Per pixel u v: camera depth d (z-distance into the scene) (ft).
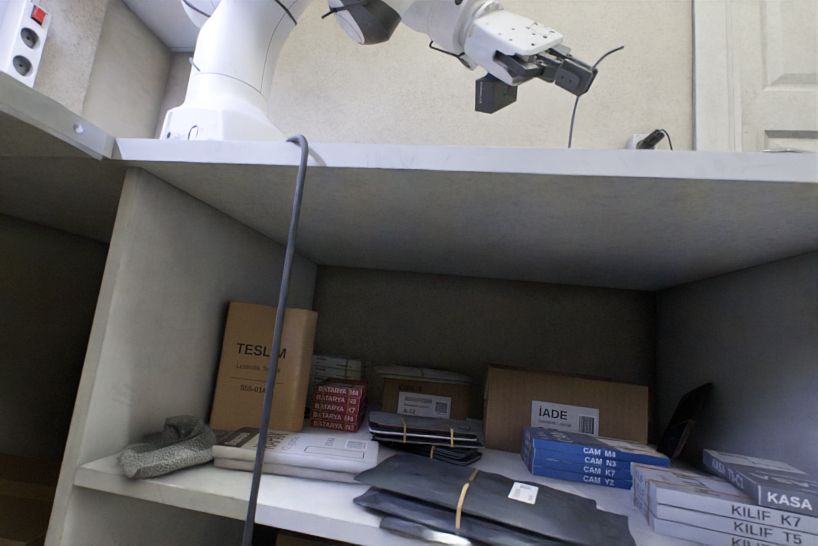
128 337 1.539
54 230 3.113
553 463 1.808
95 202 2.156
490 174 1.254
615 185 1.235
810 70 3.270
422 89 3.608
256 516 1.238
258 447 1.135
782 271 1.803
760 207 1.280
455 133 3.485
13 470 2.350
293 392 1.994
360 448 1.654
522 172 1.216
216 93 1.772
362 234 2.219
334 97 3.744
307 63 3.856
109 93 3.483
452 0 1.834
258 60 1.917
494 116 3.451
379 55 3.740
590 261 2.267
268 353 2.035
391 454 1.891
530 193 1.372
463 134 3.471
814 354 1.607
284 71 3.884
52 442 3.231
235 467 1.490
